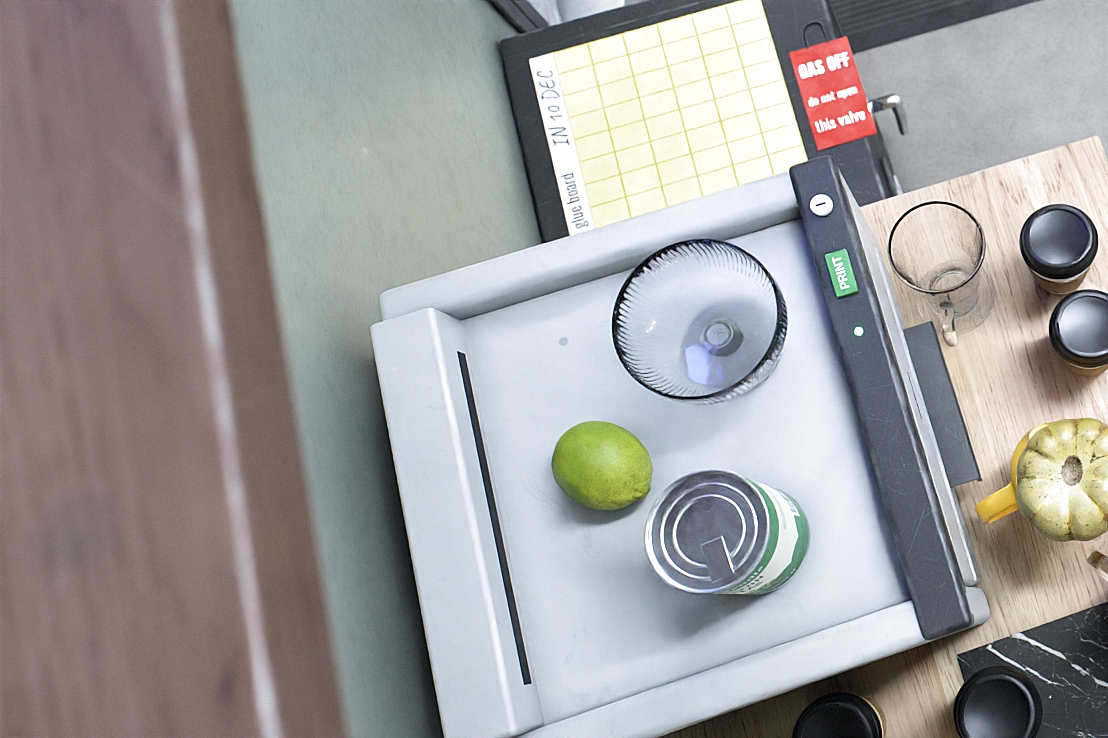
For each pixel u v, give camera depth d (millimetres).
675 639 761
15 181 215
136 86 221
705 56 1302
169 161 217
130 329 208
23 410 204
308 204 812
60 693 192
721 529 676
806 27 1317
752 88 1293
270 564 204
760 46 1307
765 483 790
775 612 768
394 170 959
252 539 201
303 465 222
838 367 813
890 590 774
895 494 761
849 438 800
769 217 826
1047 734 913
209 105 229
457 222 1049
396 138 981
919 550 752
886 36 1884
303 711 200
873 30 1883
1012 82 1874
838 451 797
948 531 780
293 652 202
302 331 756
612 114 1280
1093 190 1041
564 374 806
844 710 816
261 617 197
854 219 835
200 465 202
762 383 808
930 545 753
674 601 768
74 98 220
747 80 1295
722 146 1273
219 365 208
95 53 222
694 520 677
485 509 759
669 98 1287
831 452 797
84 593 196
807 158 1275
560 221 1247
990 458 973
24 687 192
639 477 751
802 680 735
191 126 221
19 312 209
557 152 1266
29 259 211
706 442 796
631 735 722
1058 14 1909
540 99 1282
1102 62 1888
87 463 202
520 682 732
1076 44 1896
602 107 1282
